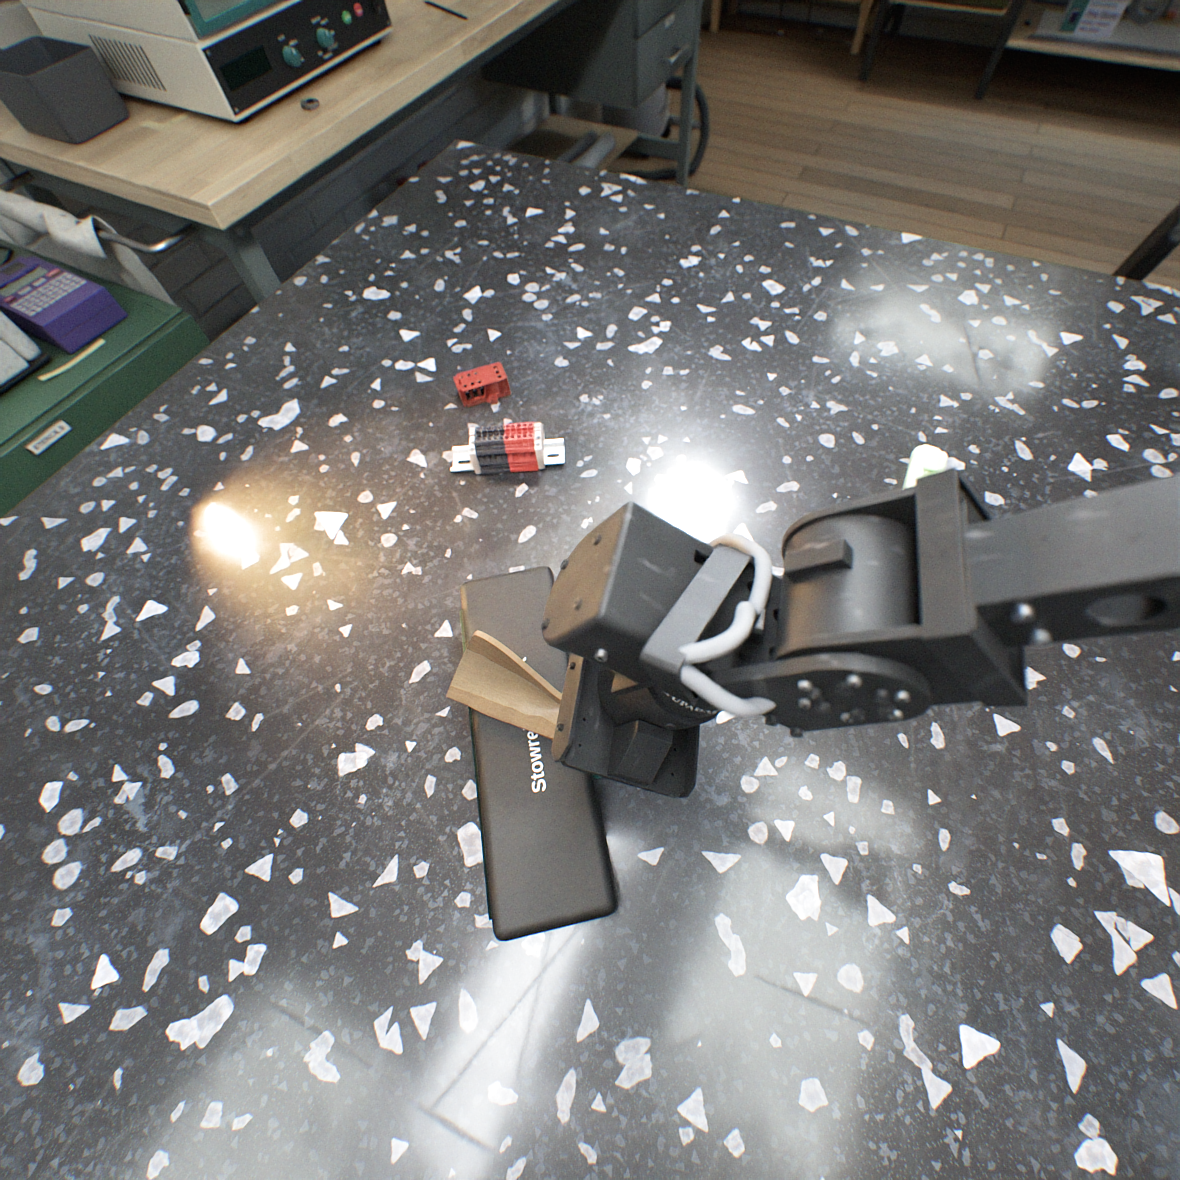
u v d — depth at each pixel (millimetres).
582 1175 352
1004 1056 373
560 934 416
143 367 954
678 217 876
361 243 871
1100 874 422
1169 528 155
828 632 201
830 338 726
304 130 916
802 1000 392
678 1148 357
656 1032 386
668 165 2582
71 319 918
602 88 1826
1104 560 162
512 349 737
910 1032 381
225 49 858
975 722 481
